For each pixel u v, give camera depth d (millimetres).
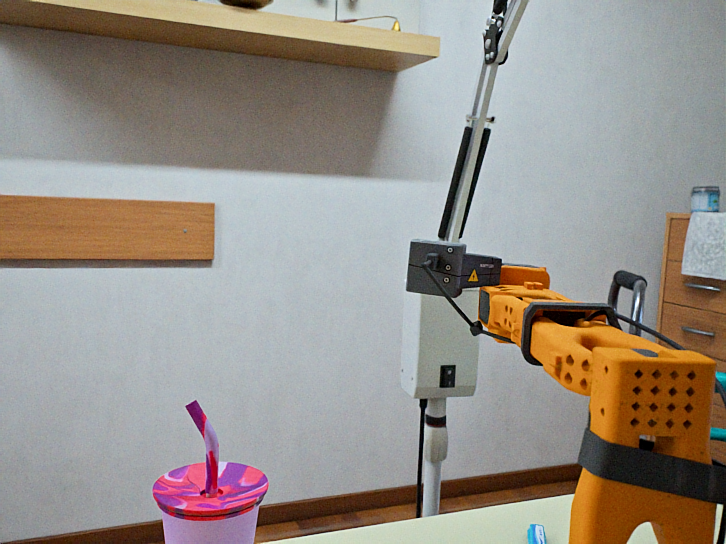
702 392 308
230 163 1833
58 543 1775
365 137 1970
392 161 2011
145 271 1785
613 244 2364
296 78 1873
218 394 1900
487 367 2230
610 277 2377
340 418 2051
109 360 1779
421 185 2057
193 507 494
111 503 1827
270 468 1986
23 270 1677
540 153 2204
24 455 1731
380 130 1985
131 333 1791
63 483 1775
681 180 2443
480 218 2150
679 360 307
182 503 502
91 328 1753
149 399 1830
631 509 313
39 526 1766
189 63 1763
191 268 1829
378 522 2035
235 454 1940
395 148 2010
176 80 1756
